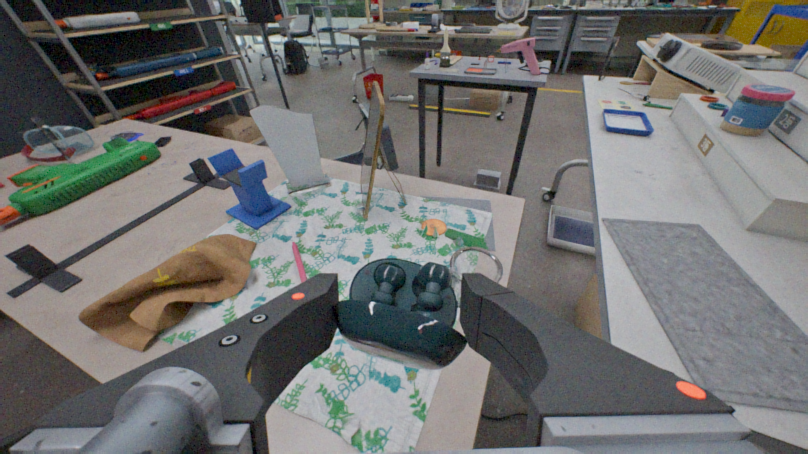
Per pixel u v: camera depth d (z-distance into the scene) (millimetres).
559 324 92
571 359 75
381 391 343
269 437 313
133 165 775
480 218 585
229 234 521
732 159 622
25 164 837
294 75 4529
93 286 481
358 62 5124
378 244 536
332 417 324
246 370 72
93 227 602
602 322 423
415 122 2878
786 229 511
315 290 114
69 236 582
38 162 844
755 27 3229
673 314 406
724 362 354
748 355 360
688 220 563
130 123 1071
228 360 73
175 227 594
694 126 802
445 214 598
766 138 659
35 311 447
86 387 1037
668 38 1142
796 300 421
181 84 2068
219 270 462
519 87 1344
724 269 464
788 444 296
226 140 925
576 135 2533
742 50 1905
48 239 577
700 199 613
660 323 399
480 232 552
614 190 648
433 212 604
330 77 4363
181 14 1936
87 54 1617
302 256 518
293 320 99
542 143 2432
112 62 1716
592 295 1047
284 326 94
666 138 841
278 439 311
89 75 1395
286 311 98
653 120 945
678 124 895
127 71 1579
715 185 651
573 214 1661
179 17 1794
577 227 1570
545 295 1277
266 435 62
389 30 2801
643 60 1247
